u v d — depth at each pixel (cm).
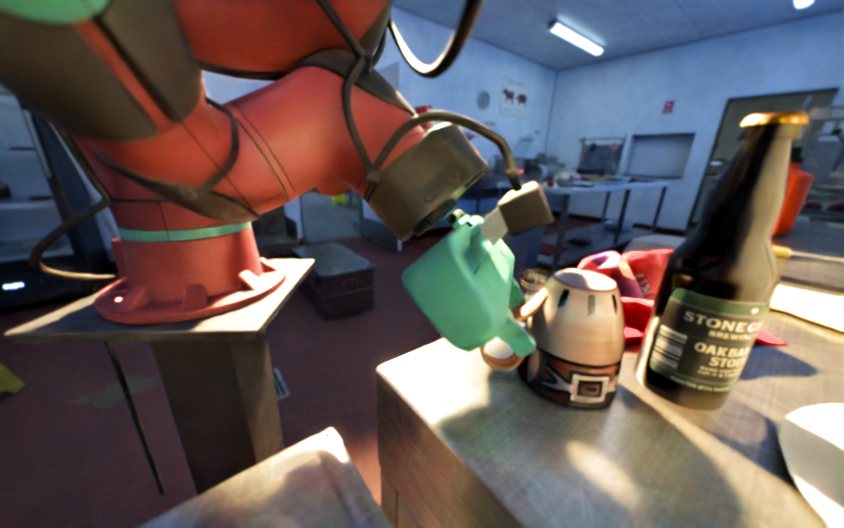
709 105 458.6
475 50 479.3
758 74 416.3
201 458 45.4
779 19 387.1
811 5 352.5
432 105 457.6
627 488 19.0
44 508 96.7
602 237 399.2
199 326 31.8
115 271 287.6
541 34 452.9
